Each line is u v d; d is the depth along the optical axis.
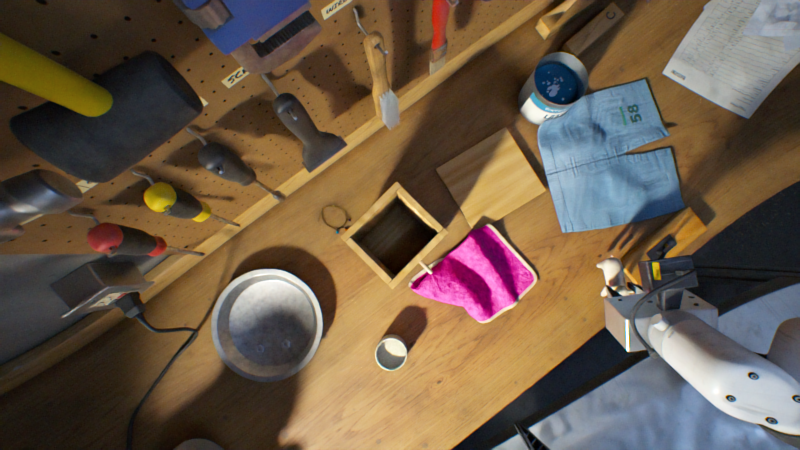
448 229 0.883
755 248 1.789
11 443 0.846
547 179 0.890
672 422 0.883
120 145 0.293
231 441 0.845
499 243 0.874
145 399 0.845
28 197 0.311
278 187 0.802
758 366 0.449
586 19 0.922
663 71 0.913
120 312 0.815
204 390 0.853
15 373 0.784
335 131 0.732
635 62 0.915
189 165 0.512
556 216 0.887
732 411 0.459
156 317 0.864
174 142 0.451
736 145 0.902
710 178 0.896
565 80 0.830
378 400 0.854
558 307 0.872
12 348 0.734
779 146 0.902
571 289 0.875
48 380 0.853
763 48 0.916
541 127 0.874
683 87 0.912
